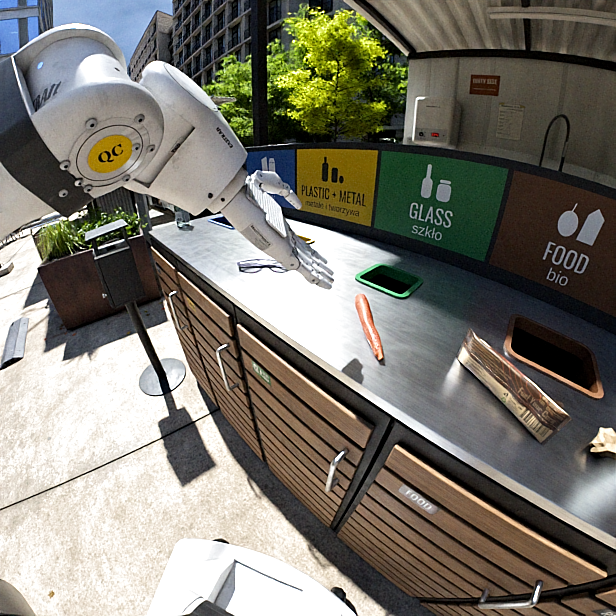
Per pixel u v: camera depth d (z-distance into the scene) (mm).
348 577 659
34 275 2971
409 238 766
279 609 423
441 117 1648
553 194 421
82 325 1919
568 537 150
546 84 1123
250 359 568
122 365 1552
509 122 1472
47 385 1301
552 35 832
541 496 174
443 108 1600
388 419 317
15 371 1346
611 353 342
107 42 96
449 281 604
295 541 781
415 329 436
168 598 374
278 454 755
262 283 579
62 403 1207
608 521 123
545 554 166
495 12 823
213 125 165
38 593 383
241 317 541
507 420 264
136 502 836
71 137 84
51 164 87
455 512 264
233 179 206
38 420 1063
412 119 2055
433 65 1657
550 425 214
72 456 943
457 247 661
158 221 5295
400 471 322
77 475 868
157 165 172
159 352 1691
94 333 1832
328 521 723
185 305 899
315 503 722
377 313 479
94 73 83
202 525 806
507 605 187
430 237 712
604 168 1076
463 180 574
